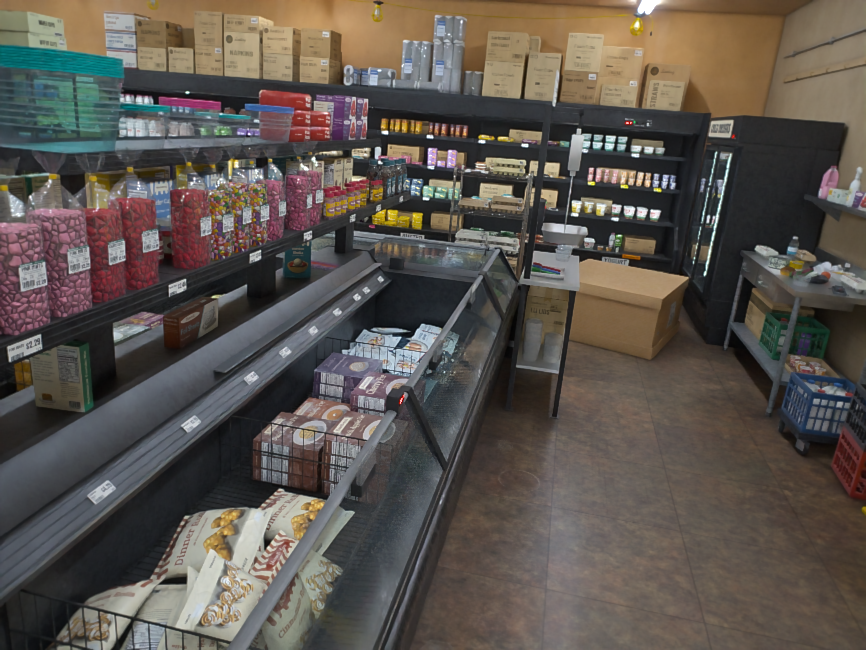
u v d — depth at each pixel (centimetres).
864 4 527.8
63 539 147.8
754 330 537.4
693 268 645.8
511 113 736.5
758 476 364.8
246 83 793.1
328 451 226.2
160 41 804.7
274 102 282.0
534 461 360.5
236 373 233.1
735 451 392.0
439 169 796.6
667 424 421.0
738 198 554.8
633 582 270.0
